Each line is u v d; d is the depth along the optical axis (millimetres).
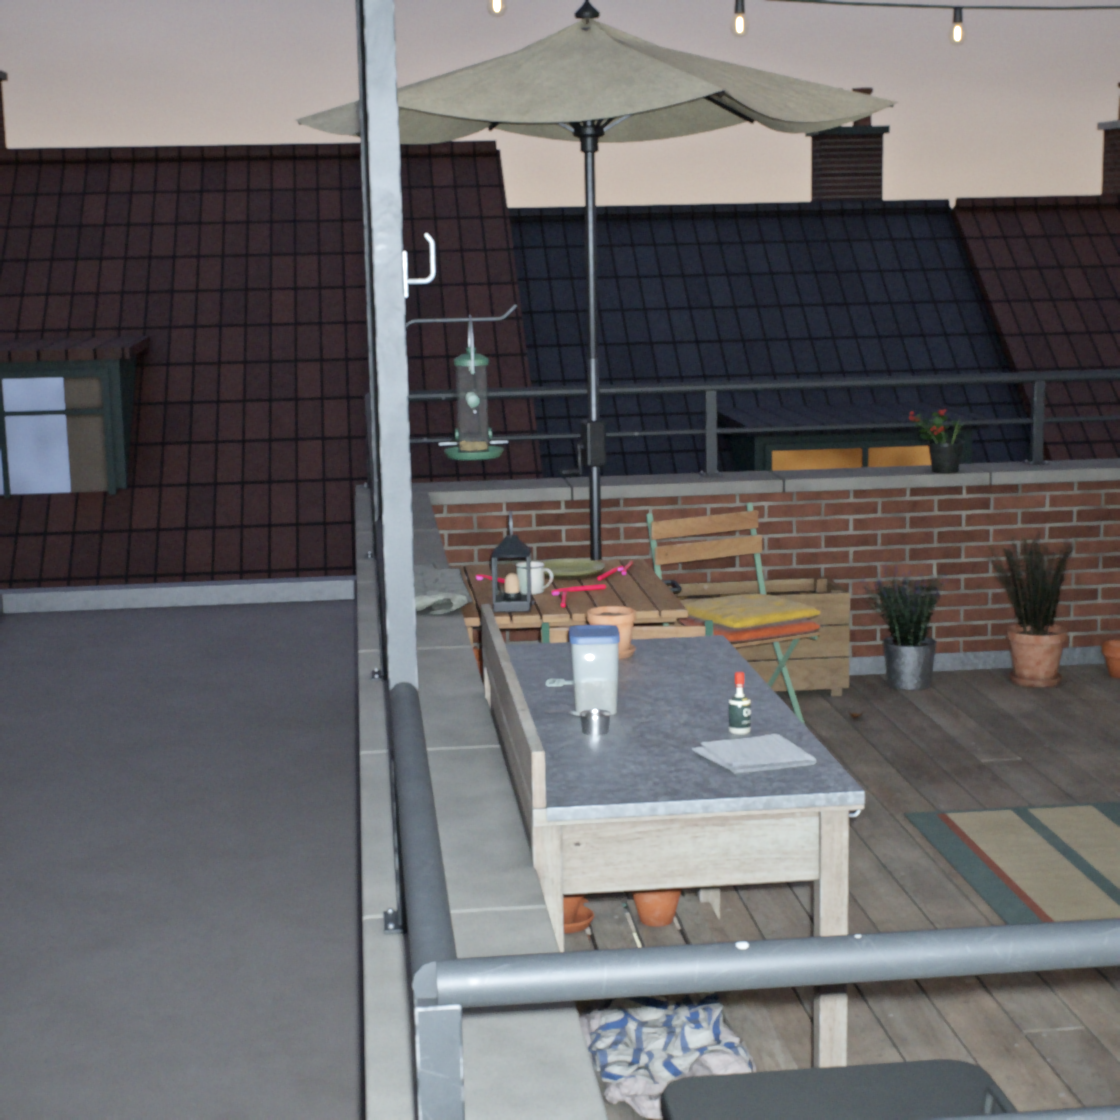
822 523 7139
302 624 8391
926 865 5127
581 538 7048
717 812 2892
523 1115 2092
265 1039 4122
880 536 7173
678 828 2916
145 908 4930
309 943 4667
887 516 7162
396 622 2576
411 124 6559
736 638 5765
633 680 3639
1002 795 5726
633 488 7010
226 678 7419
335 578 8972
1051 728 6454
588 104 5494
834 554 7166
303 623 8412
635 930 4067
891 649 7006
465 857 2944
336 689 7207
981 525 7209
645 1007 3348
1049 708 6714
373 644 4446
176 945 4672
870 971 1632
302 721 6753
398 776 2181
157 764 6250
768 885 5000
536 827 2880
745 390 7180
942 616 7257
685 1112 2409
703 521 6119
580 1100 2125
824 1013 2987
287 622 8440
